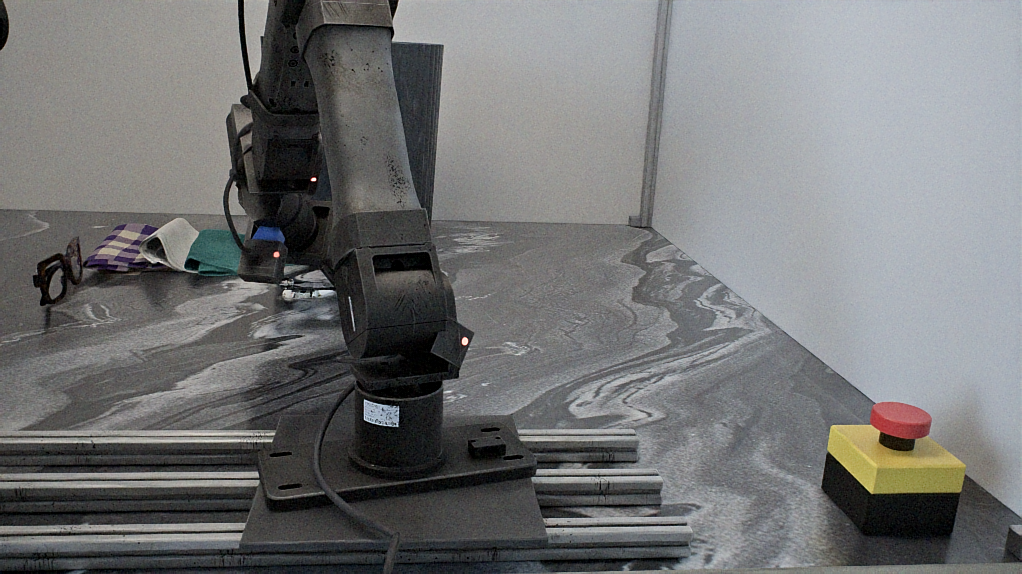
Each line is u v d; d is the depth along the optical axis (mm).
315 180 902
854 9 915
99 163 1526
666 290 1226
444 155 1586
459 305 1111
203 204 1564
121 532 550
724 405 840
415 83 1192
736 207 1229
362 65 631
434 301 597
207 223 1497
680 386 882
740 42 1224
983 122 709
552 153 1606
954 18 749
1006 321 678
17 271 1164
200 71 1503
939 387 761
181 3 1470
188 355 900
